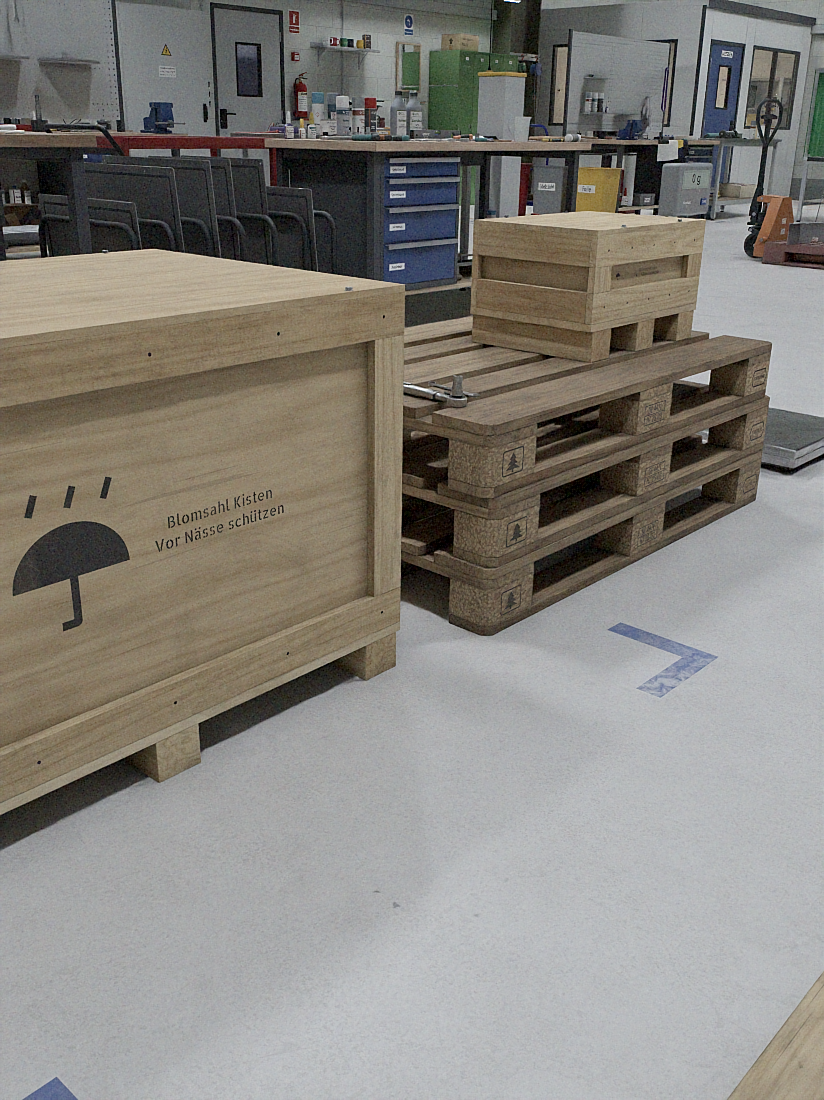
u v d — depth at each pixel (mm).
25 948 1294
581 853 1480
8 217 6625
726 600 2290
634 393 2329
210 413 1532
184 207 4229
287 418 1646
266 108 11868
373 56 12807
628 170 10944
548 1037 1179
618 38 11126
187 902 1375
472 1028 1189
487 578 2066
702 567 2461
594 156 14778
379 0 12574
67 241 4270
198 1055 1149
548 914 1364
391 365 1763
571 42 10563
